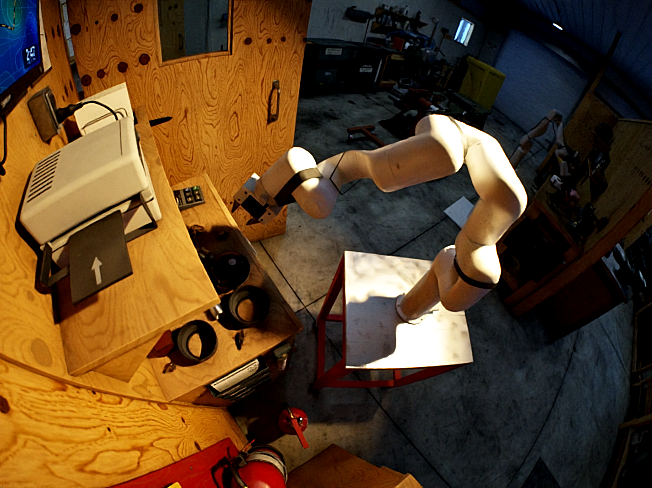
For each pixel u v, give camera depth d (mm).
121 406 296
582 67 2965
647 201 615
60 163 223
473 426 1296
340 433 1238
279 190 522
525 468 1060
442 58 4900
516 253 1613
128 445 240
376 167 426
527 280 1831
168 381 513
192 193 845
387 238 2116
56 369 175
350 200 2308
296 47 878
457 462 1145
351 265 909
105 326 245
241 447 889
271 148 1290
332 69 3418
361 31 3471
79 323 235
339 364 789
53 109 258
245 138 1167
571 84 3659
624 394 1345
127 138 262
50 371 161
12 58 81
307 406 1310
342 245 2002
